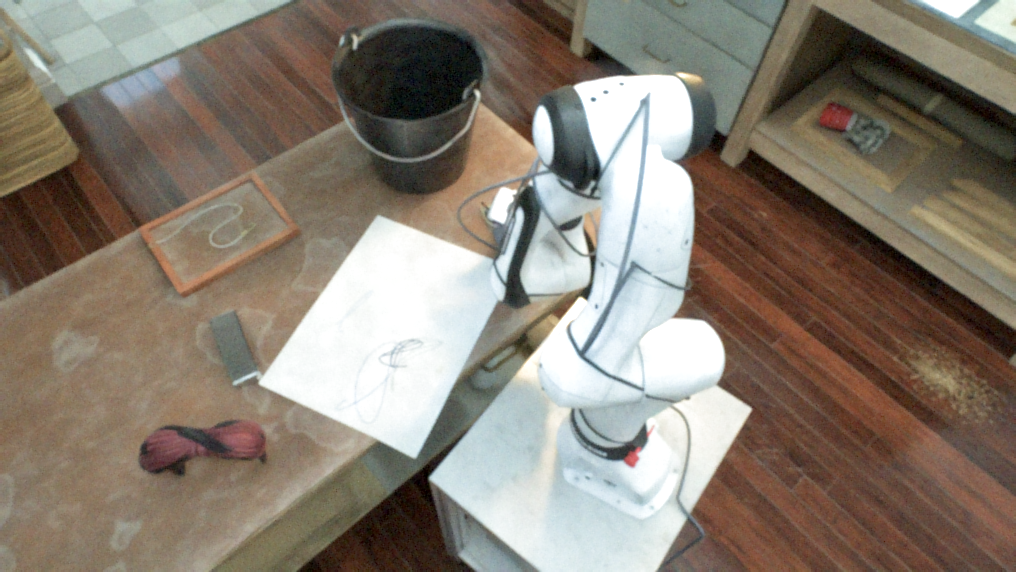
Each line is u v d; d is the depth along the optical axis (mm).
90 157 2480
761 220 2393
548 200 933
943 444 1945
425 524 1783
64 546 1033
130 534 1044
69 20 2915
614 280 766
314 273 1321
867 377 2058
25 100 2178
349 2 3045
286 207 1412
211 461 1109
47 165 2382
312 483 1092
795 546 1777
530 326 1294
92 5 2977
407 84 1459
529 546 1077
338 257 1344
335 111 2651
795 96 2443
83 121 2582
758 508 1829
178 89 2696
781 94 2459
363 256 1345
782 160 2344
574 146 718
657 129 732
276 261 1335
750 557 1758
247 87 2714
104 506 1066
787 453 1917
